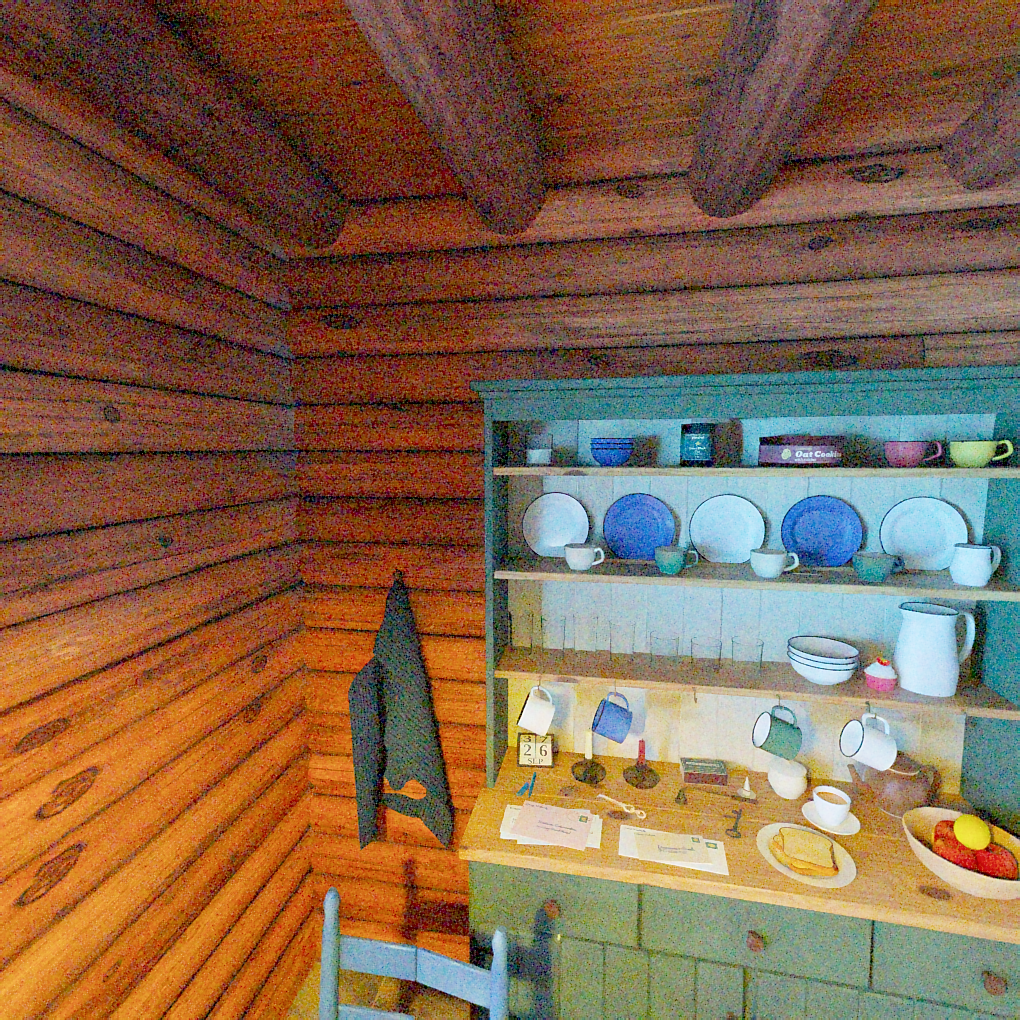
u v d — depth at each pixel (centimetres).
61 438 109.2
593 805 150.4
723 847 135.0
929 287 147.1
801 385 129.8
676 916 128.5
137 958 129.4
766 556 140.8
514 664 158.5
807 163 150.8
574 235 163.0
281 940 185.4
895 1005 122.1
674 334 160.1
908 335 152.6
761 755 165.4
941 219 146.0
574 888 132.2
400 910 197.9
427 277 169.9
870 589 134.8
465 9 86.4
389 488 181.1
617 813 147.2
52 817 108.3
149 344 127.9
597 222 160.2
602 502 164.7
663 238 158.6
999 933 115.2
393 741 173.1
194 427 141.9
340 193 169.2
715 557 157.4
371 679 174.9
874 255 148.6
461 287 169.0
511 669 154.9
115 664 124.5
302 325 178.4
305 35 116.5
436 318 170.3
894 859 132.5
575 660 161.4
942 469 129.1
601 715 143.2
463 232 167.2
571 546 156.5
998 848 124.6
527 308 165.6
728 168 128.9
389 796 193.4
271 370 172.5
